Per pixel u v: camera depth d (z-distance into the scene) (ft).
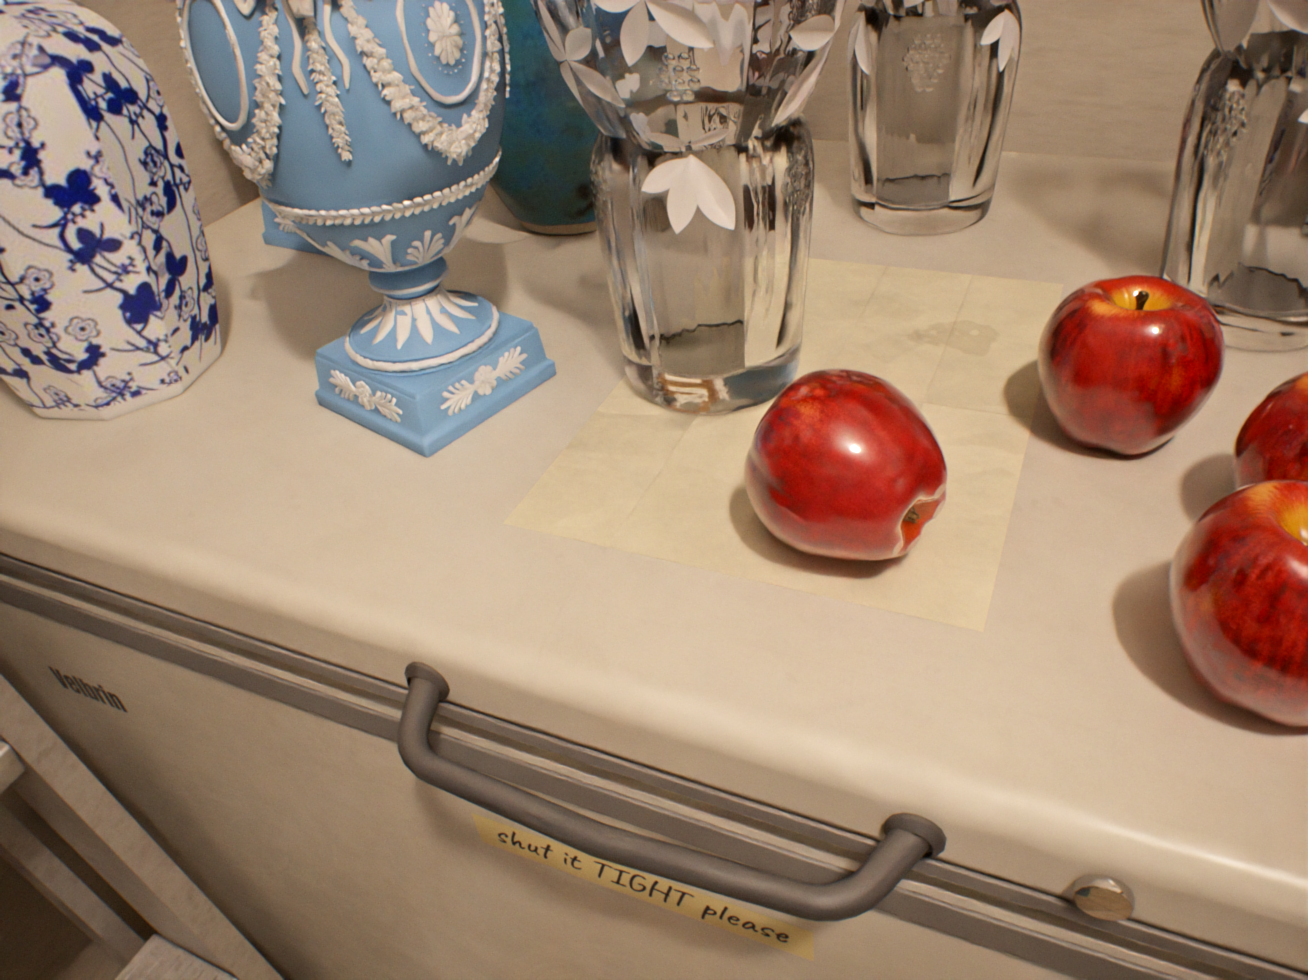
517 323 1.721
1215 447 1.455
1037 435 1.517
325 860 1.952
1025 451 1.487
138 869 1.965
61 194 1.521
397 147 1.322
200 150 2.784
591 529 1.425
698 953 1.511
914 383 1.661
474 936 1.861
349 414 1.705
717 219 1.398
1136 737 1.065
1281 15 1.345
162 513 1.546
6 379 1.728
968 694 1.132
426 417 1.586
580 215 2.214
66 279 1.589
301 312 2.080
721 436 1.584
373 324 1.661
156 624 1.633
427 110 1.312
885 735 1.096
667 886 1.420
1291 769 1.016
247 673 1.568
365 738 1.544
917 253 2.056
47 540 1.579
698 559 1.355
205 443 1.699
